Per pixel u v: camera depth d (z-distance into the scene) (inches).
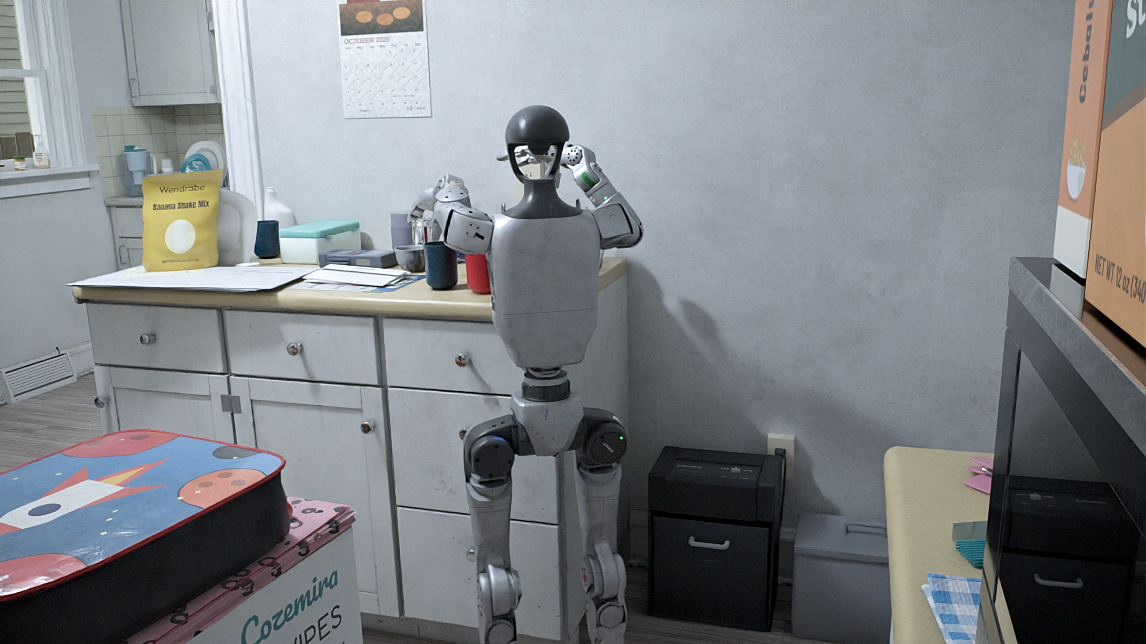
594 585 73.64
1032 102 83.28
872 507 96.50
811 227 91.79
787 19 87.94
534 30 95.50
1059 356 15.58
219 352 86.63
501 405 78.95
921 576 29.70
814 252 92.26
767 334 95.60
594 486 73.33
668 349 99.19
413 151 102.71
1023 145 84.33
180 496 39.17
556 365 68.09
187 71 192.10
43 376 177.16
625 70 93.67
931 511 34.45
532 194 65.76
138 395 91.14
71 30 181.66
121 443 45.73
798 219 91.99
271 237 102.12
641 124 94.47
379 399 82.49
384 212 105.53
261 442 87.84
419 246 93.28
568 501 81.13
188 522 37.38
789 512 99.36
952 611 27.06
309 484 87.28
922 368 91.71
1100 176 14.99
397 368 81.18
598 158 96.63
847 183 89.79
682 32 91.13
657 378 100.32
